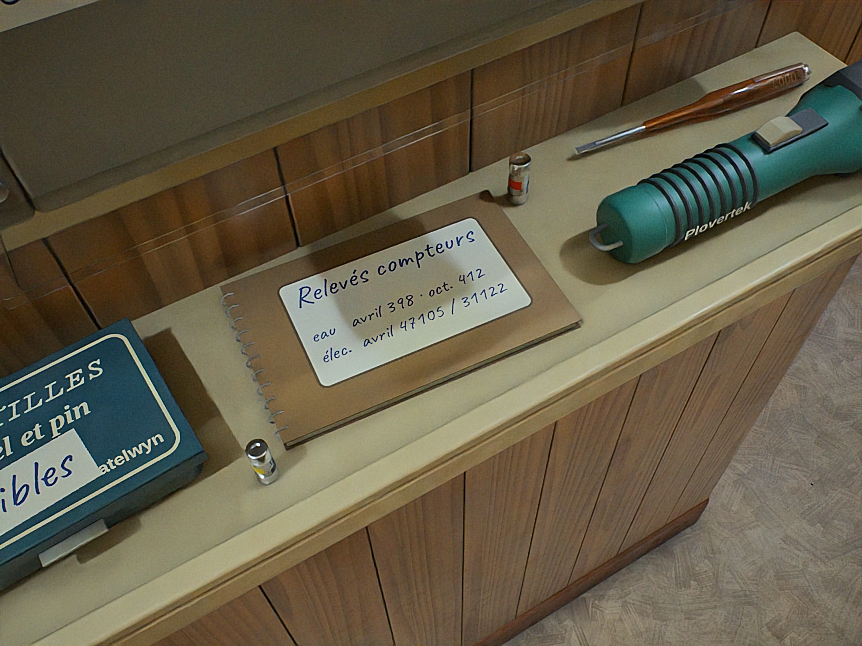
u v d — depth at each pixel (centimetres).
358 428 32.3
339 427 32.3
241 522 30.1
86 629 27.2
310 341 34.1
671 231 35.1
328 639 82.3
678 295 35.7
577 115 41.8
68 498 28.5
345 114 31.7
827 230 36.6
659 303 35.5
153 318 35.9
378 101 32.1
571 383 32.4
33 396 31.1
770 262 35.6
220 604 29.9
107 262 32.8
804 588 131.8
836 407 151.2
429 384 33.1
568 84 39.7
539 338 34.2
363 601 79.4
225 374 34.0
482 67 35.8
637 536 124.3
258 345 34.1
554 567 110.7
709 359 81.1
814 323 91.3
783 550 135.6
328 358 33.6
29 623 28.2
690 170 35.5
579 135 42.1
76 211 28.5
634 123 42.5
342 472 31.2
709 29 42.4
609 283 36.2
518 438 33.4
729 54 44.9
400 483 30.5
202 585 28.1
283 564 30.3
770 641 127.1
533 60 37.2
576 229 38.2
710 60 44.4
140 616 27.5
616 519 109.4
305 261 36.8
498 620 116.2
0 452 29.7
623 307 35.4
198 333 35.3
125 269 33.5
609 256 37.2
